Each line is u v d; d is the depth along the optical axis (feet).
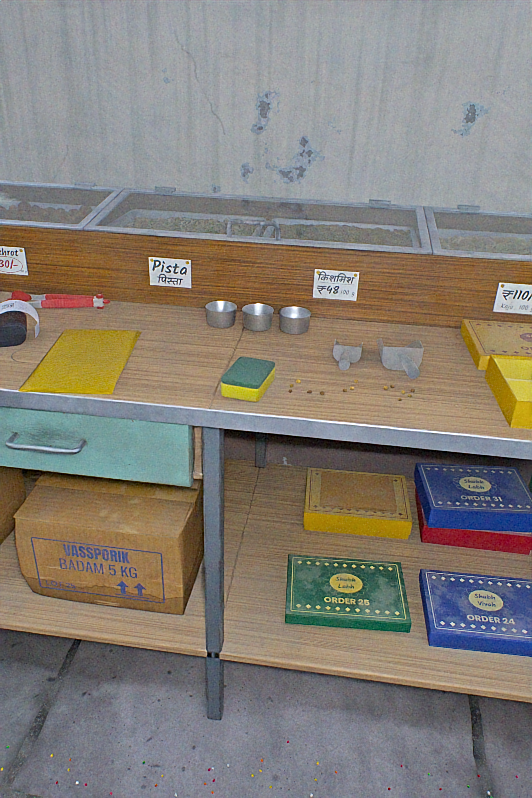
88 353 3.660
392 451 6.014
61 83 4.844
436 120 4.608
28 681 4.714
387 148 4.744
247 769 4.184
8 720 4.432
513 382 3.253
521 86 4.432
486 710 4.630
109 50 4.687
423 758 4.293
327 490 5.339
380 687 4.770
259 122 4.780
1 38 4.751
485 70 4.416
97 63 4.741
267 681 4.781
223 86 4.696
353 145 4.766
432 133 4.653
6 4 4.637
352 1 4.329
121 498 4.367
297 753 4.293
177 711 4.536
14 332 3.695
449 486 5.177
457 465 5.455
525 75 4.397
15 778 4.088
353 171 4.855
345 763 4.243
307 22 4.425
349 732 4.441
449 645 4.199
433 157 4.730
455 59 4.409
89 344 3.773
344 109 4.657
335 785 4.112
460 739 4.423
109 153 5.045
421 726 4.501
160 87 4.759
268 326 4.088
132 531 4.074
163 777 4.118
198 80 4.700
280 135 4.803
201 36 4.558
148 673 4.808
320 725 4.480
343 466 6.173
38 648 4.978
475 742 4.419
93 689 4.671
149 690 4.679
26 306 3.780
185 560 4.246
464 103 4.531
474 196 4.822
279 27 4.463
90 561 4.237
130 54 4.680
